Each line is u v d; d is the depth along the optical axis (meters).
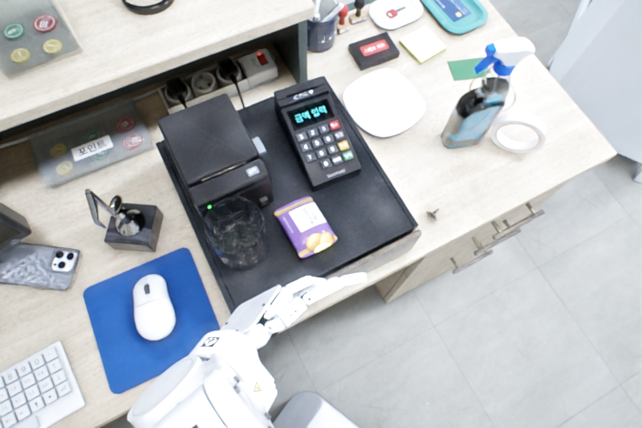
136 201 0.835
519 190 0.881
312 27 0.912
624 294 1.600
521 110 0.953
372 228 0.729
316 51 0.977
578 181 1.764
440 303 1.557
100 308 0.755
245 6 0.711
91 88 0.646
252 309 0.524
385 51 0.972
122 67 0.656
